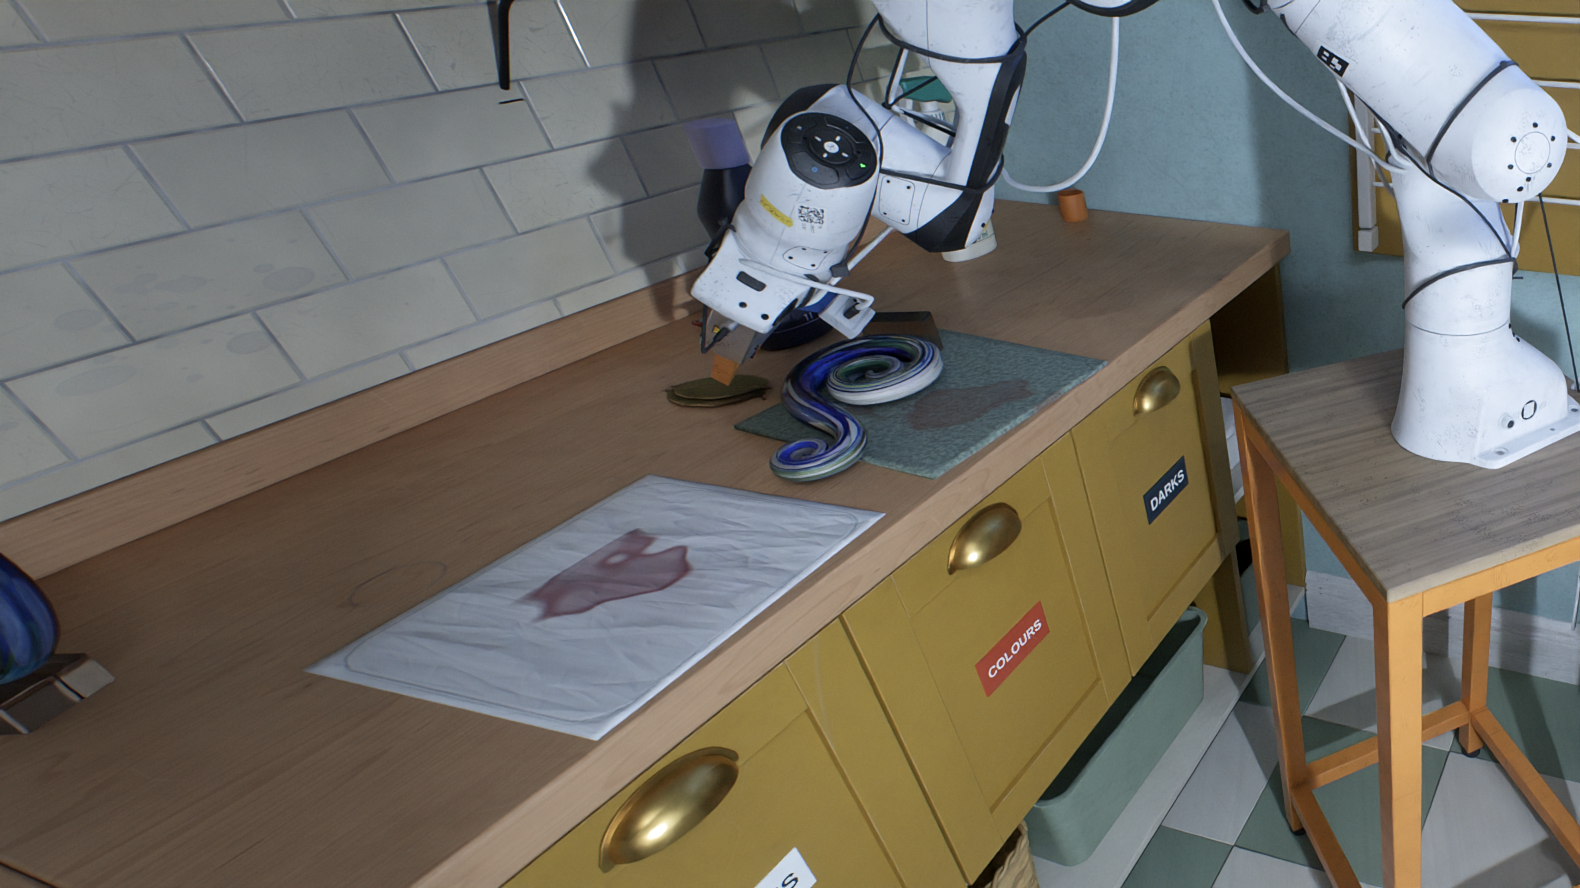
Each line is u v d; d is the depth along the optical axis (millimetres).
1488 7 1231
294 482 862
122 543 778
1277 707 1377
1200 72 1413
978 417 969
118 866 529
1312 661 1915
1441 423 949
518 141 999
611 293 1110
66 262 733
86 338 748
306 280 862
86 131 732
